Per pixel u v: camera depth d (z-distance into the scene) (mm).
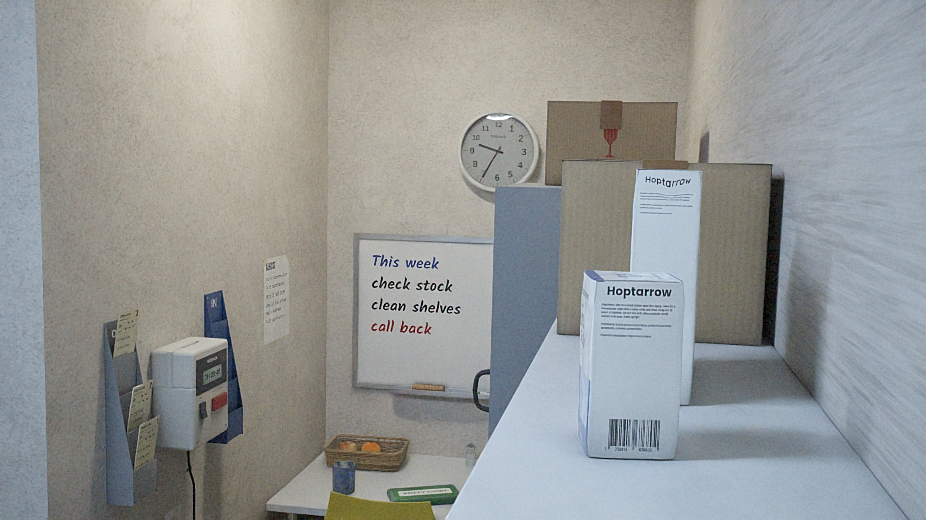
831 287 725
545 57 3258
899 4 569
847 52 706
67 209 1887
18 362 1847
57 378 1879
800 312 852
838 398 684
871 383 594
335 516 2880
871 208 613
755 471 573
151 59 2183
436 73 3339
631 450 588
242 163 2708
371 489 3104
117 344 2053
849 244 671
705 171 981
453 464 3385
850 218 671
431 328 3428
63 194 1872
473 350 3405
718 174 979
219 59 2533
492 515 489
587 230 1011
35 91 1779
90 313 1982
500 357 1953
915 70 529
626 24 3194
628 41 3198
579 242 1014
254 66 2762
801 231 865
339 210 3462
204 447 2545
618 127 2101
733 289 988
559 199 1895
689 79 3011
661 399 584
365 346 3485
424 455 3483
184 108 2350
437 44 3327
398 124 3385
